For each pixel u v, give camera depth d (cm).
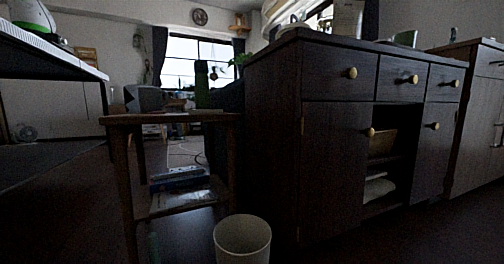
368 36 182.0
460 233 71.3
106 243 68.1
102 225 78.7
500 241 66.9
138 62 323.3
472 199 97.2
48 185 121.6
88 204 96.4
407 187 72.4
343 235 70.9
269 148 56.0
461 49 78.3
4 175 78.1
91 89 302.6
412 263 57.9
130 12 291.6
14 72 133.9
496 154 102.5
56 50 86.9
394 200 74.8
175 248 65.2
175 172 77.3
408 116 69.6
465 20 132.4
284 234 51.7
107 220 82.3
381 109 78.2
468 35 131.6
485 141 92.7
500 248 63.6
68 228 77.0
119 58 311.5
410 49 60.4
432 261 58.6
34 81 274.2
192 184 71.4
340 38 44.8
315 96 45.0
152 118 44.7
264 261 41.2
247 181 74.9
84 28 287.9
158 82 327.9
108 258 61.2
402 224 77.2
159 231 74.4
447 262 58.1
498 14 119.3
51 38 94.6
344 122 50.6
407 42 63.4
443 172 80.8
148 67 326.5
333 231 55.7
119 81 316.3
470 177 91.8
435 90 67.6
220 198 63.5
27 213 88.6
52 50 83.8
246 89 69.0
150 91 64.4
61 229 76.4
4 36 64.9
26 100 273.8
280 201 52.4
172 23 317.3
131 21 304.7
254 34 360.3
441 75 67.8
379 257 60.4
